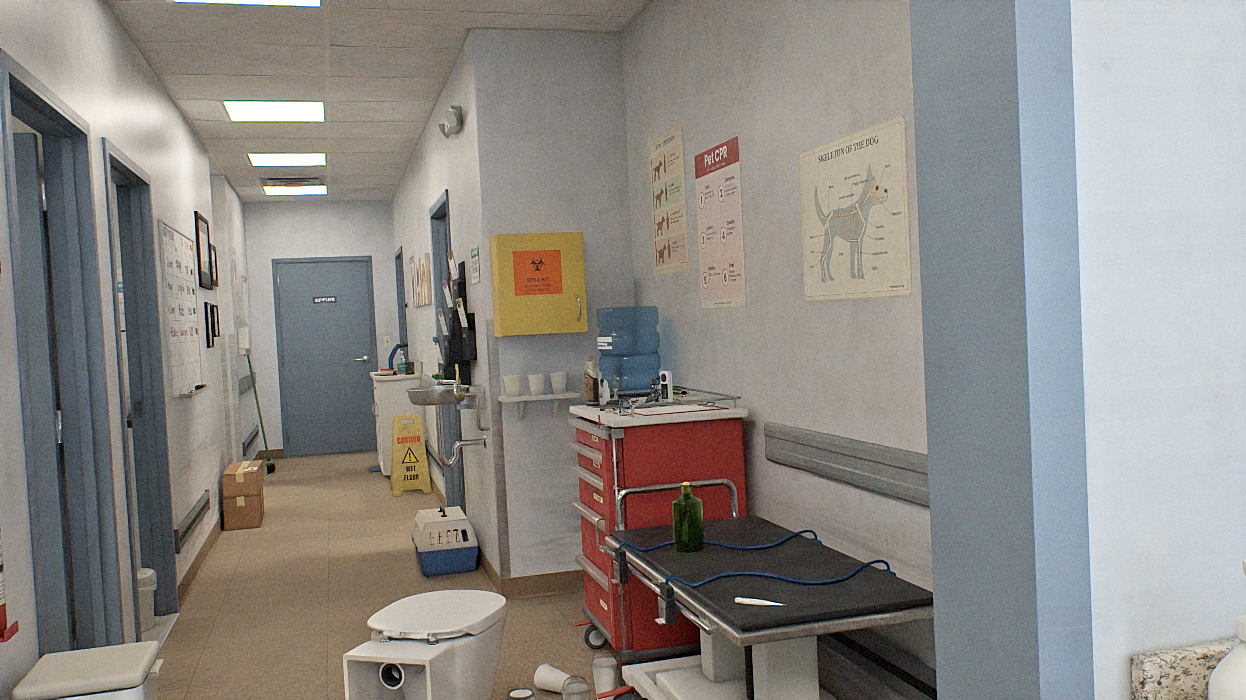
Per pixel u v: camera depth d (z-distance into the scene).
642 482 3.484
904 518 2.693
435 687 2.816
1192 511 0.845
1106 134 0.814
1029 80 0.779
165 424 4.833
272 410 10.622
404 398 8.291
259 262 10.559
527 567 4.832
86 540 3.594
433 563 5.332
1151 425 0.832
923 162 0.905
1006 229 0.800
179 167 5.931
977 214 0.834
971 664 0.879
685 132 4.131
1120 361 0.822
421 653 2.846
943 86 0.869
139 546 5.058
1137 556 0.830
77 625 3.591
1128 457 0.826
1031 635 0.799
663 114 4.381
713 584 2.574
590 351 4.897
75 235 3.554
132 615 3.894
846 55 2.845
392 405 8.266
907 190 2.586
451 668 2.907
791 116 3.198
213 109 6.130
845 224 2.903
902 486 2.652
